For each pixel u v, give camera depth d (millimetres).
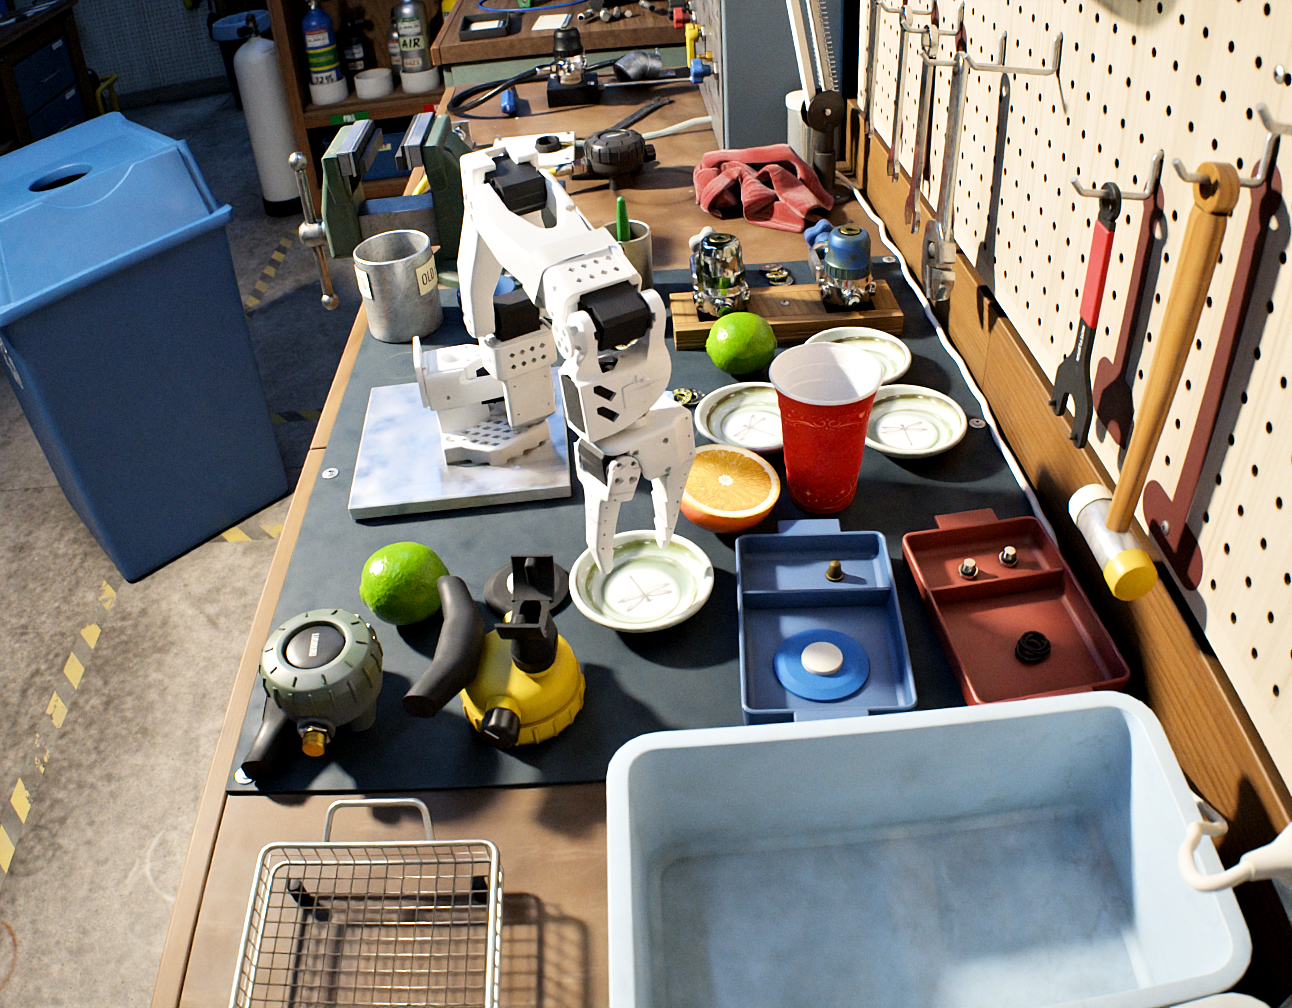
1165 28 494
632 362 611
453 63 2022
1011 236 768
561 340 595
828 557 724
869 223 1177
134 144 1952
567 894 534
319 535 786
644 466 628
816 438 719
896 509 767
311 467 865
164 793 1659
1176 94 494
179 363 1978
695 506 721
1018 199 744
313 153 3535
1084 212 631
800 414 711
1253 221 439
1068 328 678
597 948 507
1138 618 602
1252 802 466
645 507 789
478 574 740
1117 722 484
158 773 1694
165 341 1935
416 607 671
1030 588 681
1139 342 574
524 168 677
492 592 717
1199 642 530
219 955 505
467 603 624
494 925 484
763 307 981
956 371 911
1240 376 467
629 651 672
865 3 1126
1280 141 408
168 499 2085
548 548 758
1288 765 431
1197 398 512
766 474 753
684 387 918
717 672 653
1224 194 415
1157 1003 353
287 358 2832
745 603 687
